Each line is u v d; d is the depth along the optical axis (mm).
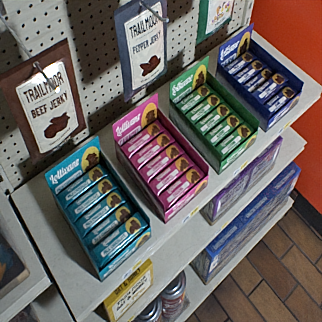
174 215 881
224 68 1037
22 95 584
